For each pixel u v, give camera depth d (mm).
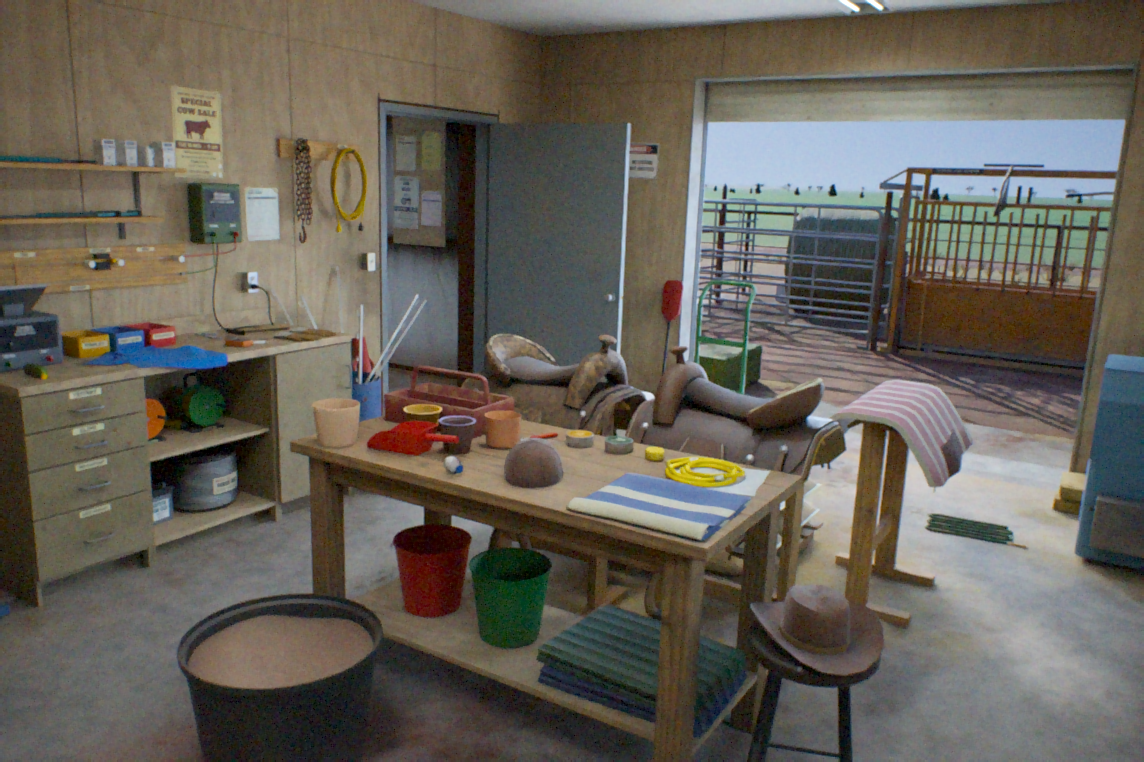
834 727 3013
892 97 5862
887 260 13201
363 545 4366
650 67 6481
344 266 5564
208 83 4609
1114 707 3190
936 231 9734
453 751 2818
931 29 5469
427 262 7982
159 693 3076
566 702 2713
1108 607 3974
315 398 4697
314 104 5192
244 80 4783
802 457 2957
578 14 5976
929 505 5203
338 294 5490
